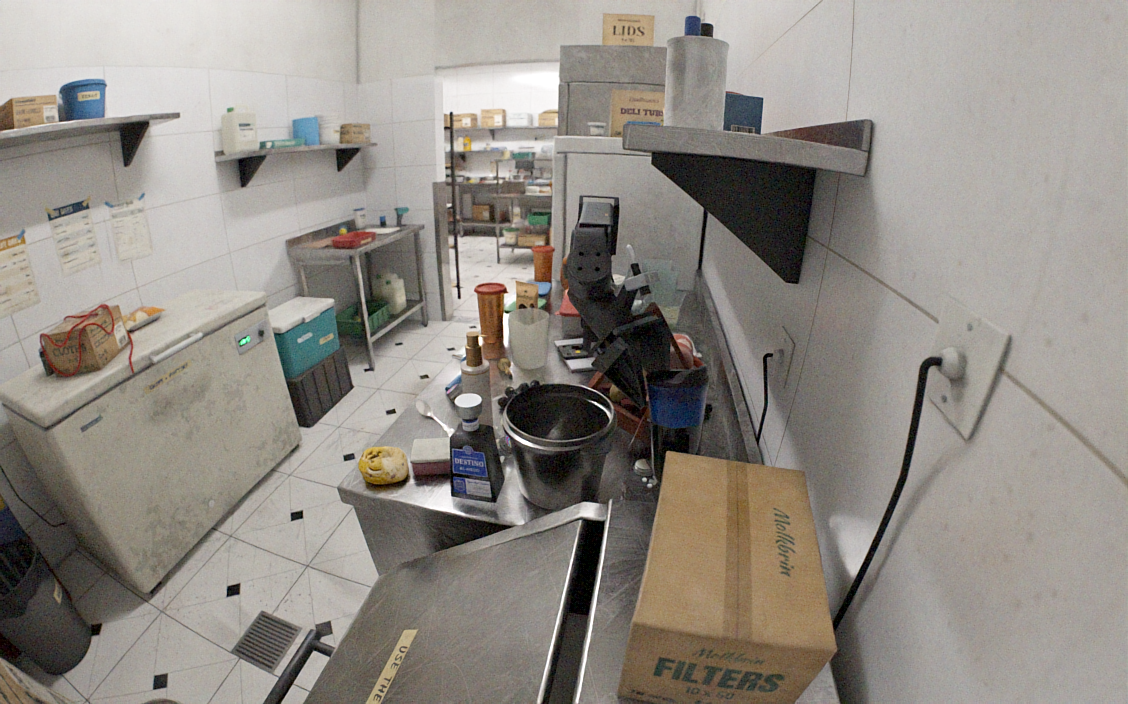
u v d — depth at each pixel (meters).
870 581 0.335
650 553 0.320
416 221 3.507
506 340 1.317
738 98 0.553
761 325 0.853
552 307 1.585
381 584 0.632
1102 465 0.130
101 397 1.050
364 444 2.240
